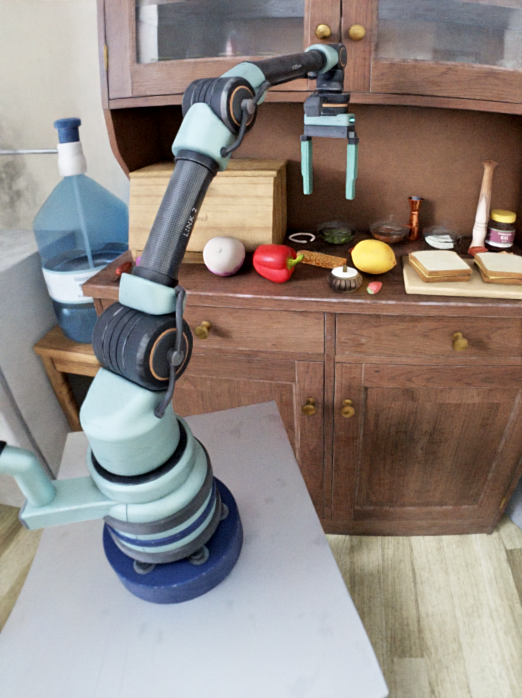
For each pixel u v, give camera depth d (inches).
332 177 41.36
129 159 34.14
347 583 36.66
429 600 34.70
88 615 13.09
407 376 32.17
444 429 34.61
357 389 32.84
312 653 12.59
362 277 32.46
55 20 35.74
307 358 31.80
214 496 15.57
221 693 11.36
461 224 42.83
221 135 14.64
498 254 33.56
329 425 34.67
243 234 33.12
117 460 12.10
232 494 18.23
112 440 11.70
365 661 12.39
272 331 30.86
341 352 31.40
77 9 35.36
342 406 33.65
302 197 42.30
